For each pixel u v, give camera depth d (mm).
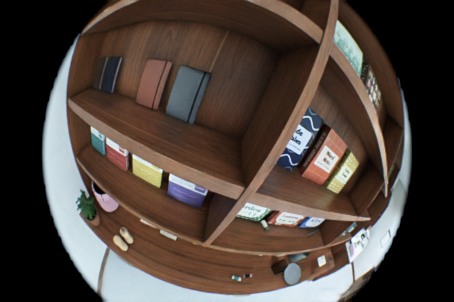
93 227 312
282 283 516
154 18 185
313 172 392
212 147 311
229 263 601
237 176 266
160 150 216
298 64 165
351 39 117
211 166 257
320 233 603
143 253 433
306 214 277
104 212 443
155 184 479
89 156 350
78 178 343
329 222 576
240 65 296
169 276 402
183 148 263
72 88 129
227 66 300
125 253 362
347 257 692
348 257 673
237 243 435
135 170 457
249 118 368
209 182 232
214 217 378
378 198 449
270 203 252
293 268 630
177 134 292
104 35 153
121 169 440
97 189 448
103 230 359
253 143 281
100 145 397
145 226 567
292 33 127
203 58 290
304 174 398
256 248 438
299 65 161
